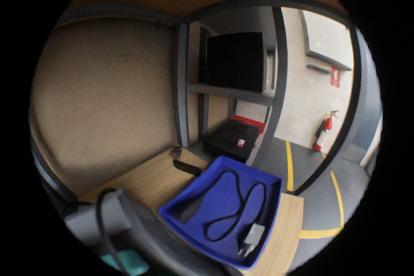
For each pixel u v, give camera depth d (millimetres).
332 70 248
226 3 139
